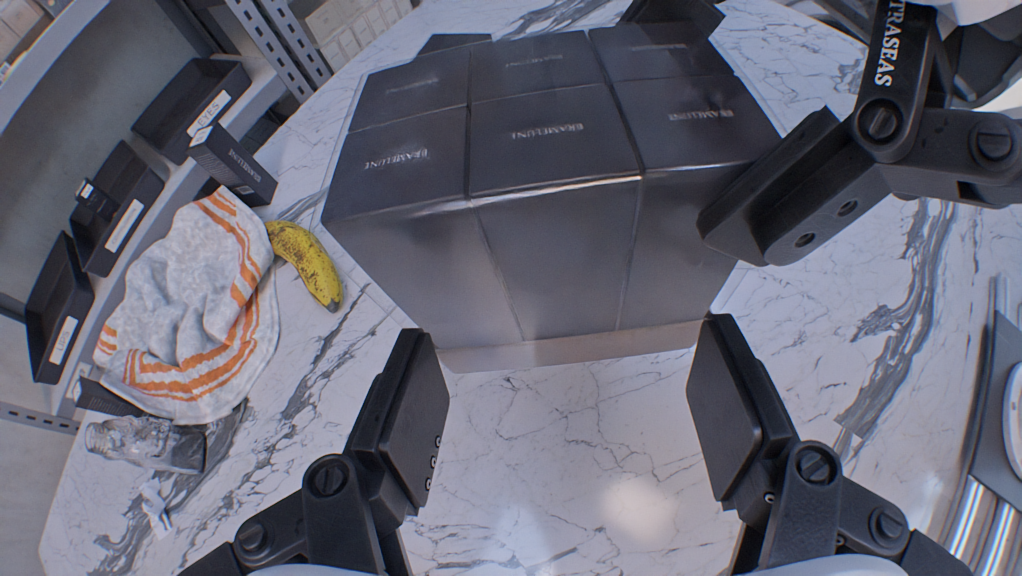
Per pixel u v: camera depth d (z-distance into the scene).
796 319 0.275
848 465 0.219
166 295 0.412
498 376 0.307
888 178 0.052
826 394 0.246
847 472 0.217
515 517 0.261
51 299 0.533
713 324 0.087
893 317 0.251
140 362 0.322
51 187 0.521
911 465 0.198
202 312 0.351
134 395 0.294
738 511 0.067
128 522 0.302
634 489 0.254
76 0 0.242
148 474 0.324
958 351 0.217
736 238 0.080
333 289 0.339
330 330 0.352
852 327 0.260
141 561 0.279
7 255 0.455
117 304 0.497
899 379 0.230
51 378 0.413
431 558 0.257
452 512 0.270
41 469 0.599
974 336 0.215
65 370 0.439
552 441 0.280
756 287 0.293
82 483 0.335
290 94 1.009
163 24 0.599
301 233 0.364
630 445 0.267
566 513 0.256
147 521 0.300
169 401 0.322
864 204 0.059
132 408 0.290
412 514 0.086
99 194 0.449
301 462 0.305
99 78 0.527
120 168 0.620
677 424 0.266
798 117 0.352
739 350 0.077
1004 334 0.183
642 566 0.229
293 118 0.505
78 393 0.233
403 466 0.078
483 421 0.295
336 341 0.346
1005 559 0.118
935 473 0.186
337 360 0.338
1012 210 0.238
